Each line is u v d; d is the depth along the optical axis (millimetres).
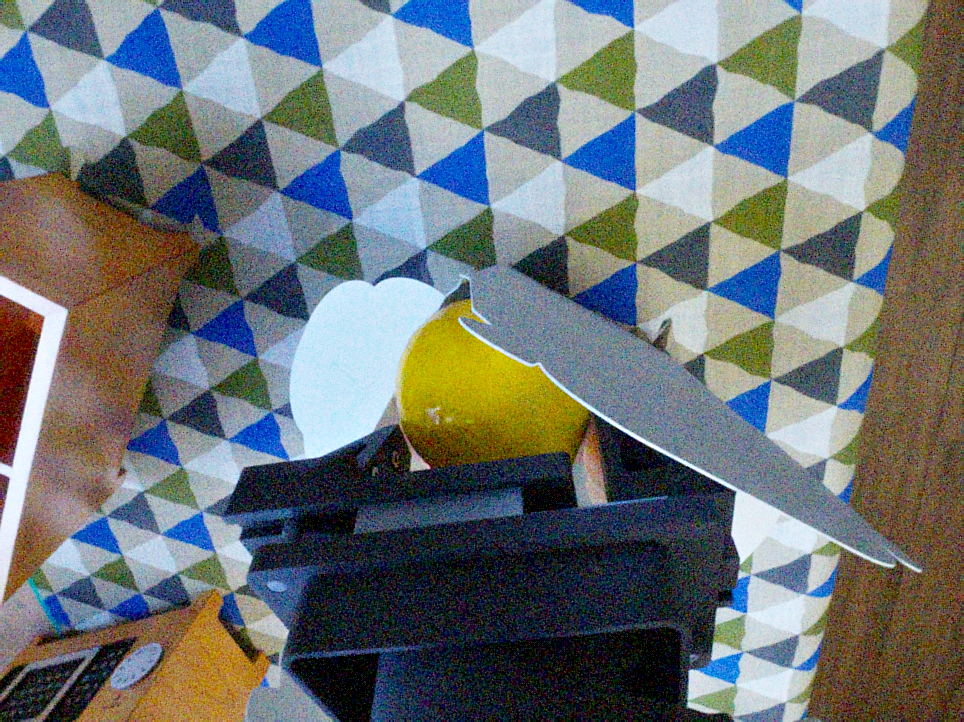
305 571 133
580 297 300
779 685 403
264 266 304
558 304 248
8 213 235
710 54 251
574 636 122
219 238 298
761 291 292
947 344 1062
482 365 171
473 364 172
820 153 262
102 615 423
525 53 256
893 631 1360
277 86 267
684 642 116
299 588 137
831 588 377
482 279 211
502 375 170
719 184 273
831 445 322
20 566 277
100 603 417
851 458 332
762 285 290
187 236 295
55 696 358
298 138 276
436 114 268
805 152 263
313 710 201
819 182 267
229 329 320
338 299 229
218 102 272
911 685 1432
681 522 121
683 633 113
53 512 284
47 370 219
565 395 174
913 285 1021
